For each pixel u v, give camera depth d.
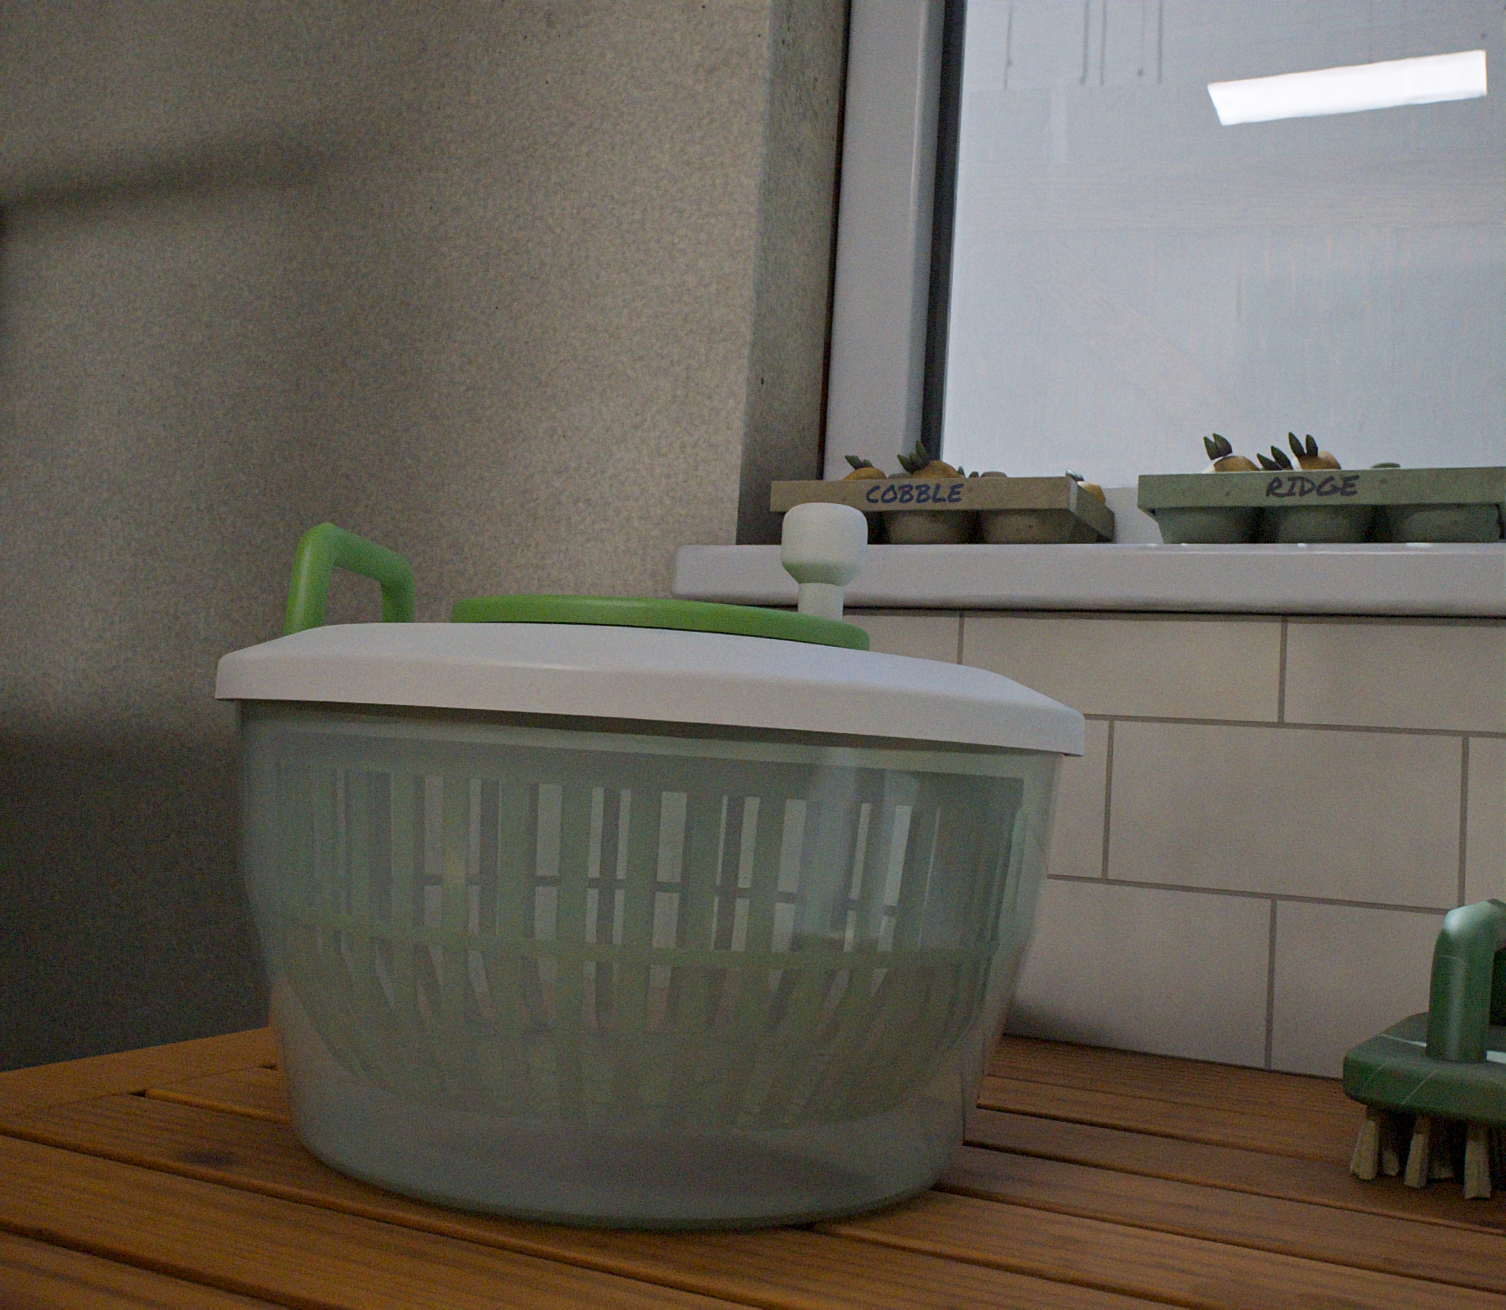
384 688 0.390
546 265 0.920
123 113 1.083
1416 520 0.703
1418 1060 0.501
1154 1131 0.566
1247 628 0.724
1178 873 0.726
